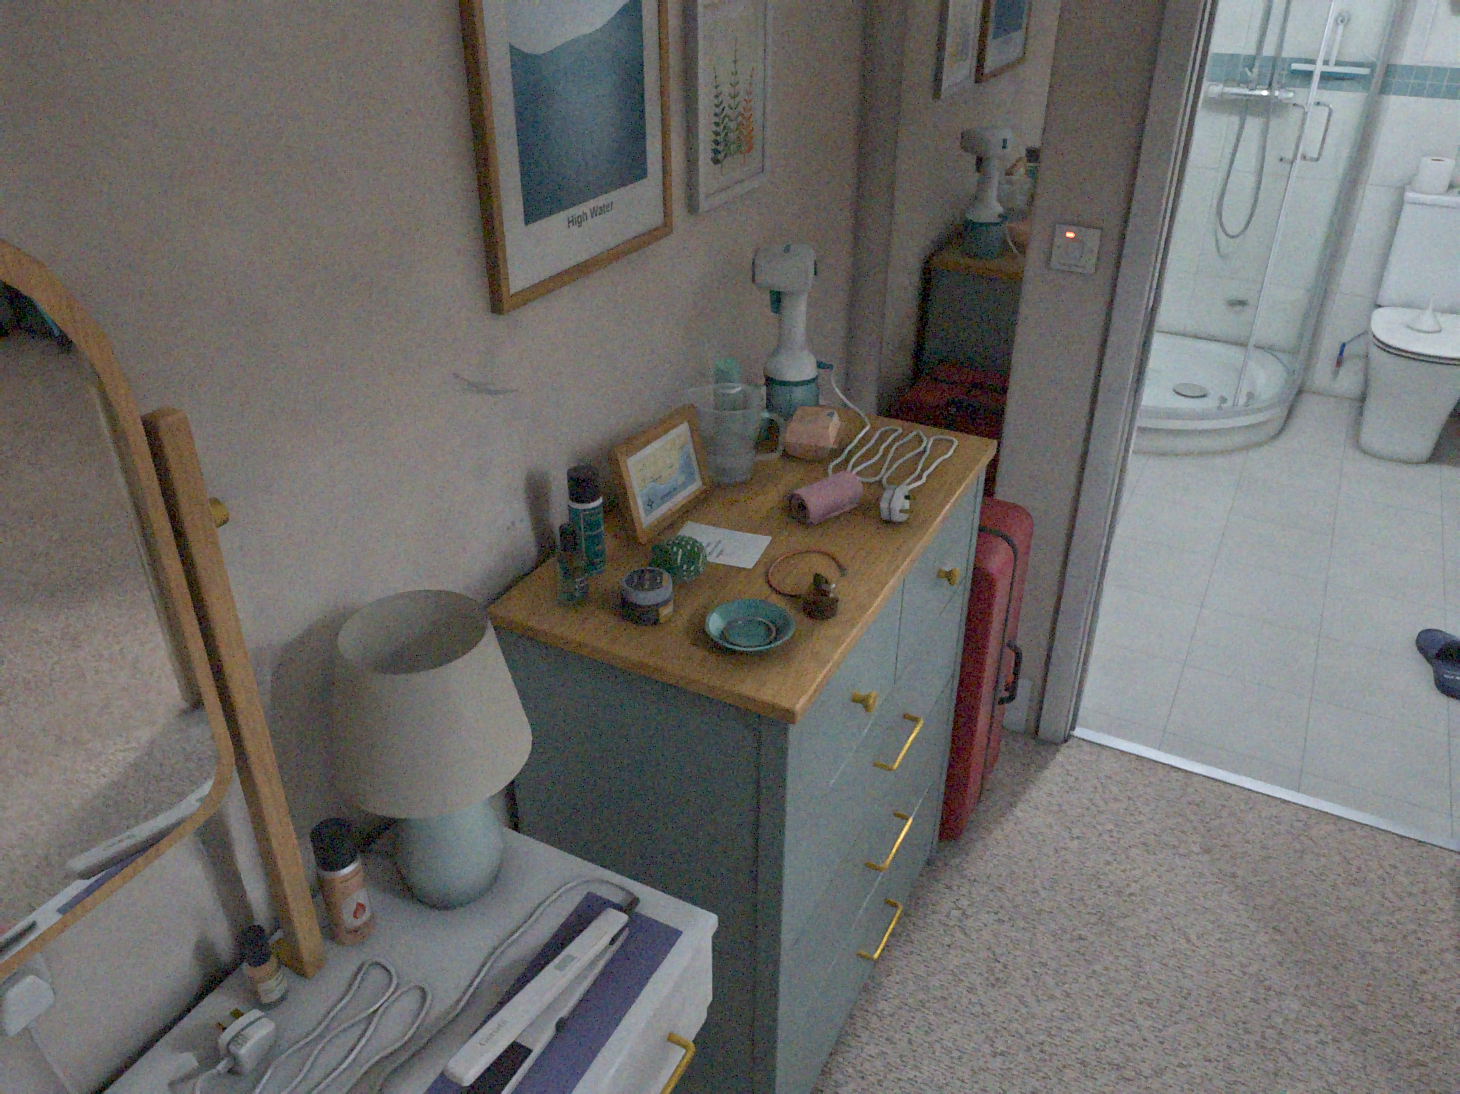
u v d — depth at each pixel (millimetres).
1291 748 2670
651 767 1467
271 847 1106
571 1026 1152
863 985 2053
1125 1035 2012
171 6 916
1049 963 2144
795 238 2105
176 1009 1180
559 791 1581
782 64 1893
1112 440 2285
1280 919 2235
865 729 1642
